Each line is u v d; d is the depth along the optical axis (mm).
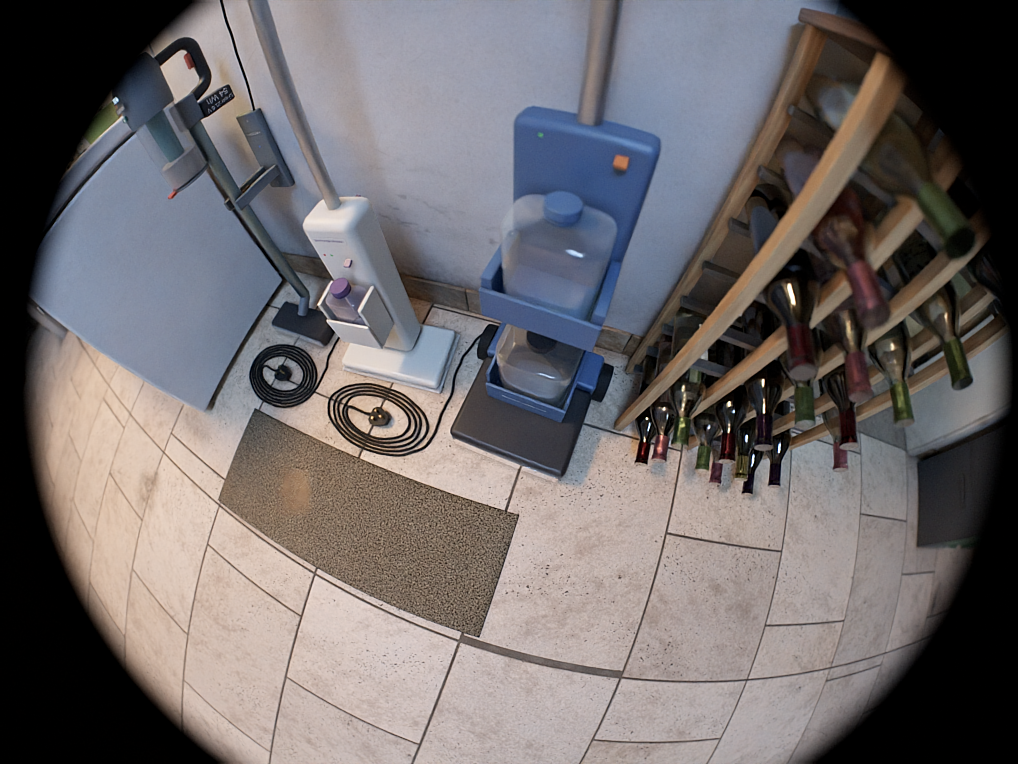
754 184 344
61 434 696
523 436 743
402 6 278
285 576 647
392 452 809
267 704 453
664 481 783
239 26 259
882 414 847
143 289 493
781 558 671
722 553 694
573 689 557
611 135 311
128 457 725
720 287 607
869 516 686
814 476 767
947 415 580
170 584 562
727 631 597
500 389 716
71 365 889
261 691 471
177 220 530
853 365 255
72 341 970
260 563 652
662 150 412
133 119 204
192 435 792
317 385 876
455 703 535
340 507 735
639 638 611
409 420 839
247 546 668
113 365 897
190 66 251
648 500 763
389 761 427
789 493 753
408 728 489
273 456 779
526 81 376
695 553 699
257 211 810
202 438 791
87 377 861
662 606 645
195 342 714
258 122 475
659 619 630
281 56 233
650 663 578
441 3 274
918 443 714
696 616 626
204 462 761
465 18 295
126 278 432
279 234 901
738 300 338
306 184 673
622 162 322
